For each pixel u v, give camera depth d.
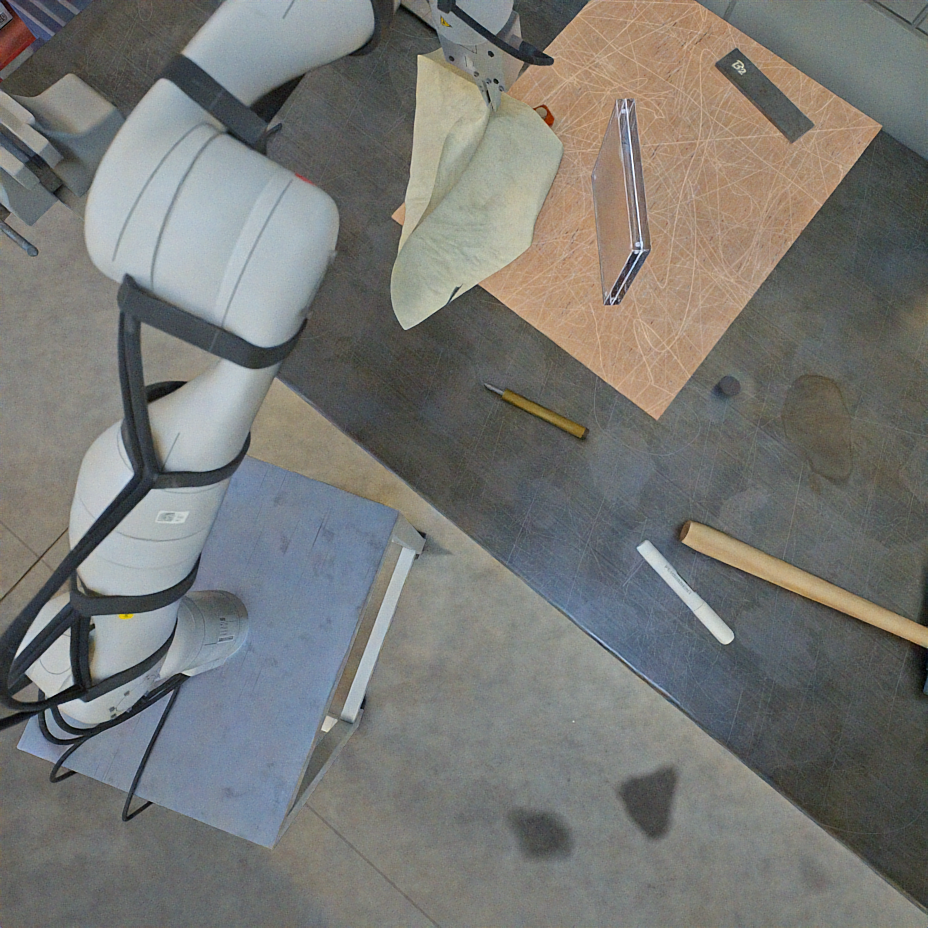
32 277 1.705
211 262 0.282
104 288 1.702
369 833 1.451
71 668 0.487
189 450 0.357
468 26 0.522
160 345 1.673
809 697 0.665
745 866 1.451
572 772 1.484
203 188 0.274
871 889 1.446
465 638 1.539
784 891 1.442
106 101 0.712
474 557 1.578
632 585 0.685
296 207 0.291
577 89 0.802
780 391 0.731
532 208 0.748
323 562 0.843
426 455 0.709
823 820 0.642
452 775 1.478
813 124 0.790
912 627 0.658
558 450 0.713
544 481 0.706
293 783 0.789
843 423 0.724
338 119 0.791
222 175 0.279
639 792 1.478
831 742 0.657
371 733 1.493
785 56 0.811
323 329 0.736
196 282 0.288
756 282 0.754
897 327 0.749
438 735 1.495
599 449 0.714
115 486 0.371
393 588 1.358
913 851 0.638
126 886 1.422
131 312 0.292
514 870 1.441
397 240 0.760
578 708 1.512
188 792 0.785
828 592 0.662
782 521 0.701
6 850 1.432
